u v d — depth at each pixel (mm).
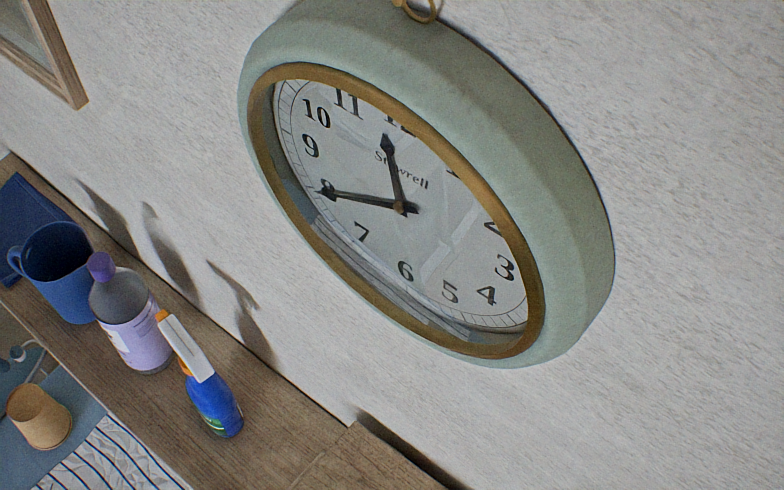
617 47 365
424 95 417
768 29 302
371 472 989
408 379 851
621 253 469
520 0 386
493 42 420
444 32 430
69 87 904
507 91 421
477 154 416
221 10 584
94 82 883
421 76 418
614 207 445
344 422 1147
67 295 1173
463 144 416
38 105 1119
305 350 1029
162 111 801
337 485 981
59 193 1409
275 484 1101
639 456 625
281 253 846
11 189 1410
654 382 538
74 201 1378
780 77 314
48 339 1240
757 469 522
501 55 423
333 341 929
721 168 371
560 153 428
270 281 934
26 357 1803
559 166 426
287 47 466
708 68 337
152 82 768
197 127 768
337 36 441
